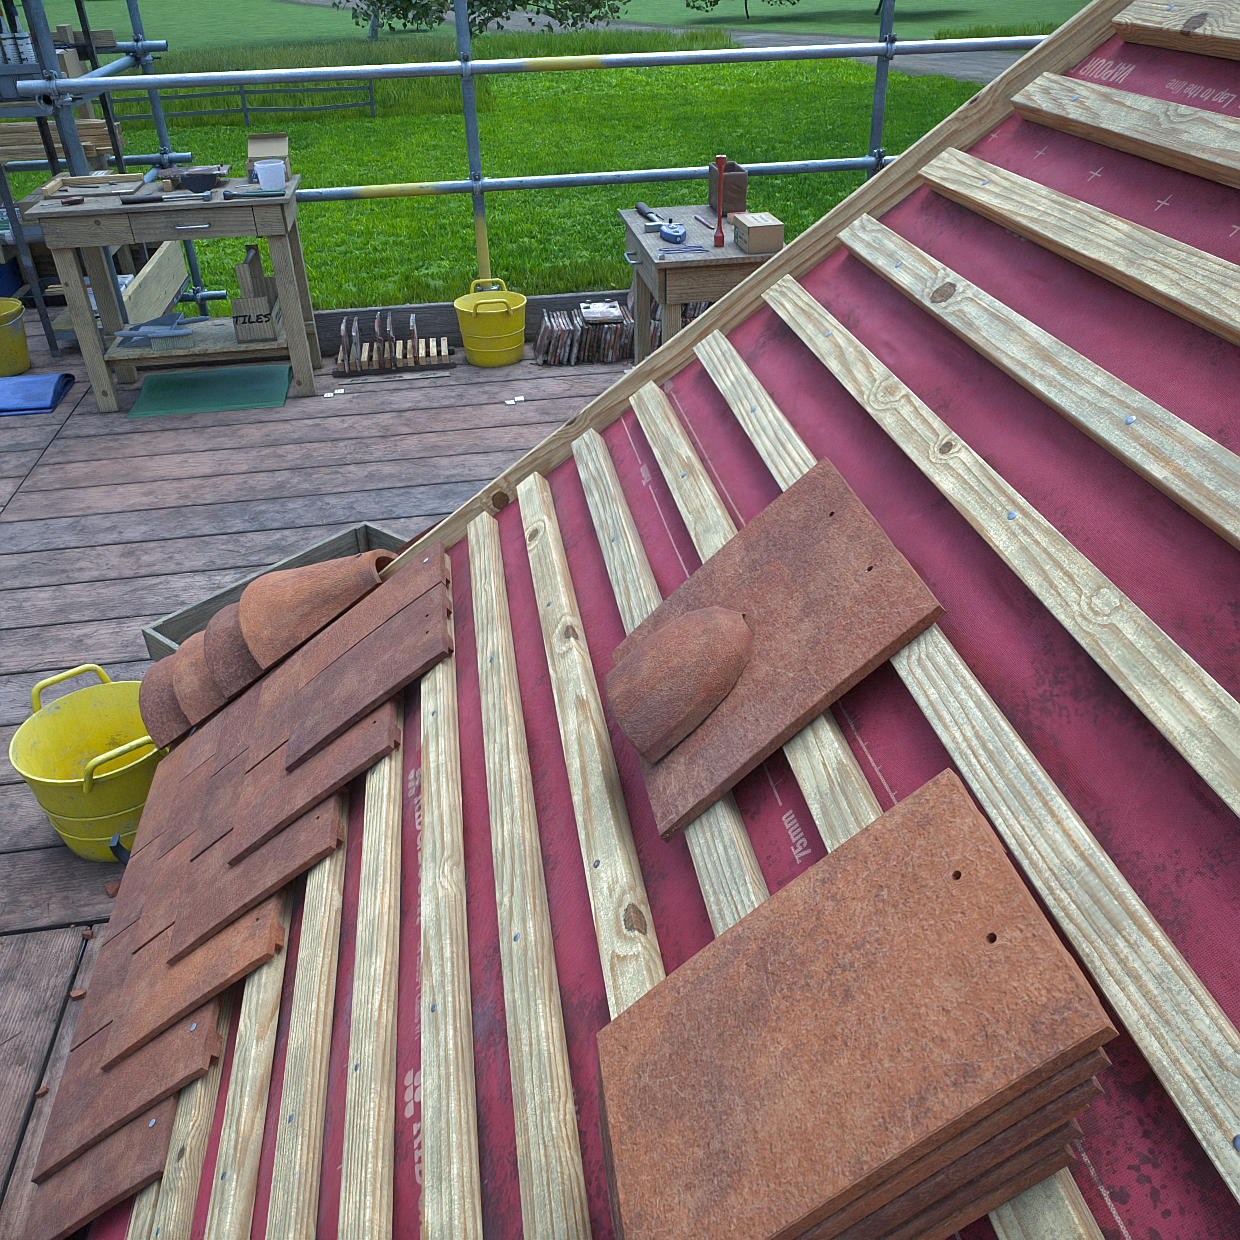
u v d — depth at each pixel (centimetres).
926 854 55.3
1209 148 81.6
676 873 83.2
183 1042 119.9
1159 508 69.3
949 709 69.0
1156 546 68.0
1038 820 59.8
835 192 1855.2
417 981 101.0
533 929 88.2
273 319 416.1
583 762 96.4
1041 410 83.0
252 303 411.2
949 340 97.4
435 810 111.5
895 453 94.4
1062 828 58.5
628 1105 59.8
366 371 448.7
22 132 511.3
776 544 91.2
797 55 433.5
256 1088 108.0
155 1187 110.4
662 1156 56.0
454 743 121.0
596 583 120.0
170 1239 102.0
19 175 2165.1
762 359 121.2
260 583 173.6
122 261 564.8
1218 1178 46.6
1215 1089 46.2
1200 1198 46.6
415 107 2764.4
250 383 441.1
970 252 102.5
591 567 123.1
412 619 142.1
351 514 343.2
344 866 125.2
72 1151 119.2
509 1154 80.3
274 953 122.1
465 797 114.9
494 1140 82.1
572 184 446.7
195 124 2668.7
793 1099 52.2
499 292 462.0
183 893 137.8
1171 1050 48.3
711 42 4210.1
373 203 1887.1
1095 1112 51.7
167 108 2907.0
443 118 2669.3
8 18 467.9
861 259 115.0
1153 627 61.4
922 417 88.7
